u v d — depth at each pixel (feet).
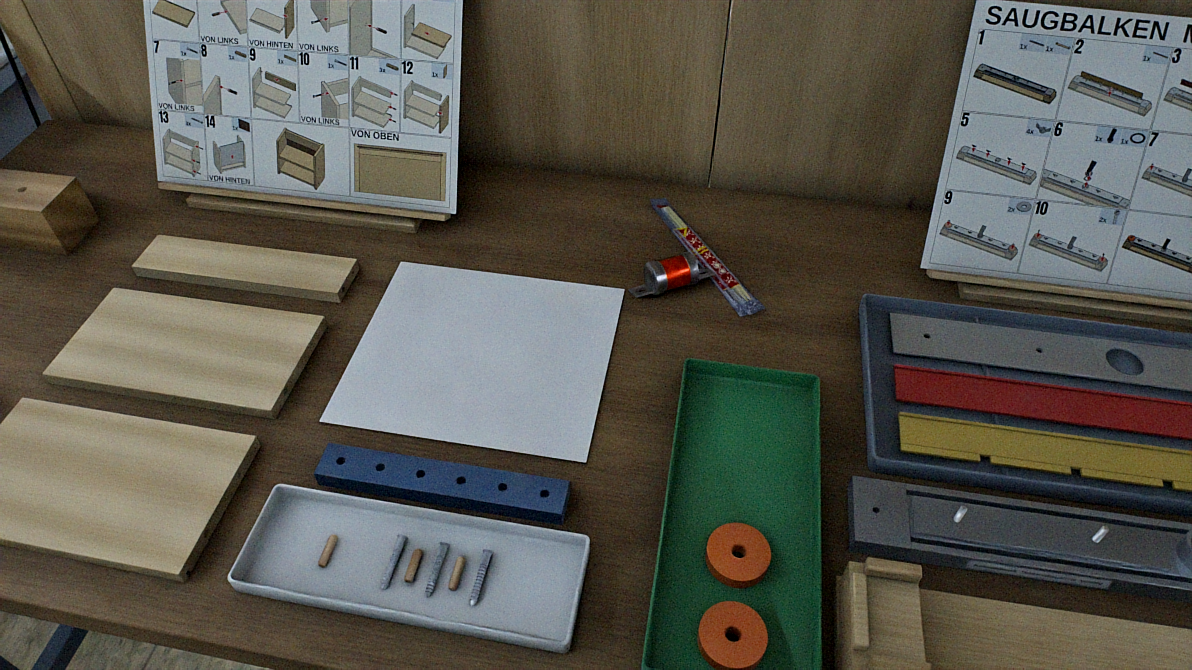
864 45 3.063
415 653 2.177
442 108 3.235
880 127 3.296
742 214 3.466
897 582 2.148
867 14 2.977
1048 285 3.024
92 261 3.280
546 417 2.713
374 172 3.363
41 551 2.363
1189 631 2.159
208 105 3.391
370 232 3.395
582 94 3.441
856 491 2.437
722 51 3.187
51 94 3.974
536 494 2.444
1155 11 2.776
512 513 2.448
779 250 3.305
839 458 2.605
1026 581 2.308
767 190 3.620
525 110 3.550
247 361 2.833
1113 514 2.374
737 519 2.441
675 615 2.235
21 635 5.010
